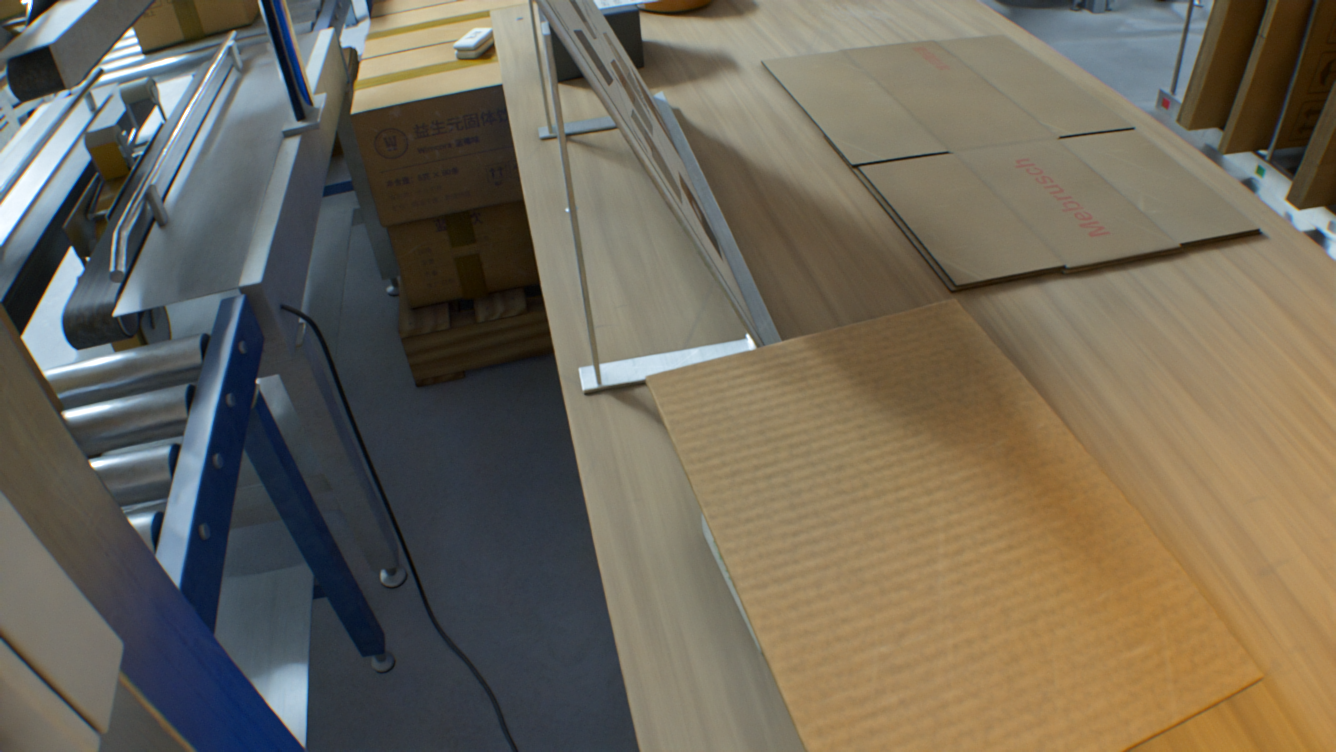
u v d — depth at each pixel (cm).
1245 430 51.6
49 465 24.8
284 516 100.6
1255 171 187.6
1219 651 30.7
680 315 65.8
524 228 162.1
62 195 119.5
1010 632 32.9
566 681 122.3
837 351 46.6
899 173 77.7
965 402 42.9
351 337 188.1
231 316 90.6
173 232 106.0
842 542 37.3
